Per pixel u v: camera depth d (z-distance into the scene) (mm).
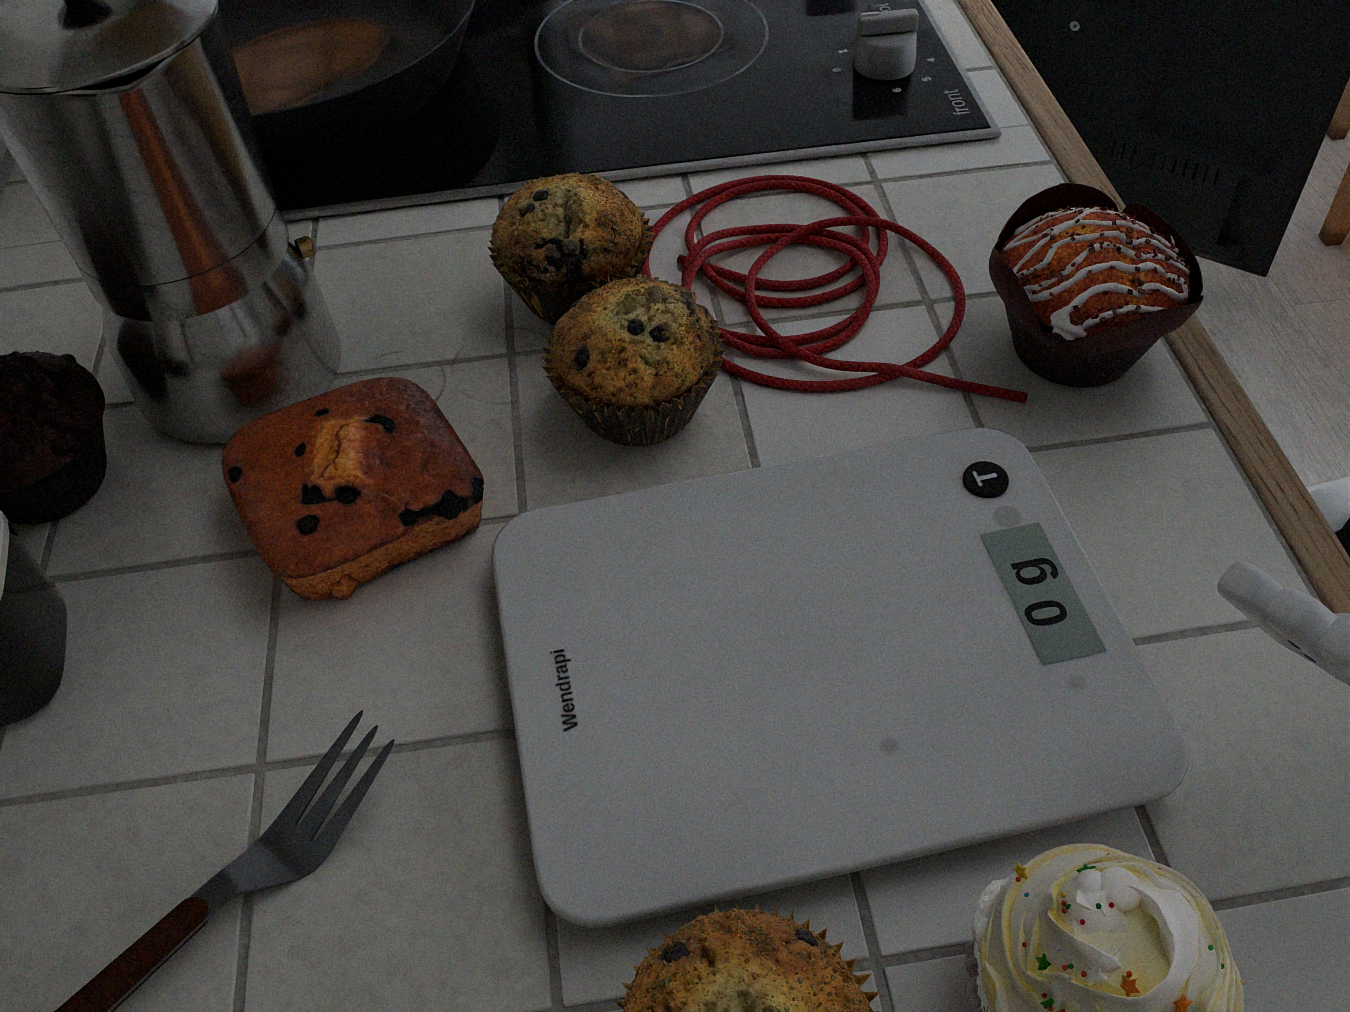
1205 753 403
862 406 518
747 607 429
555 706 406
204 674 442
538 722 402
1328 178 2090
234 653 447
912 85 674
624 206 533
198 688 438
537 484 496
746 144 642
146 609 462
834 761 388
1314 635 296
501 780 408
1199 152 1742
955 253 583
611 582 439
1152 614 441
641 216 556
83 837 400
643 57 704
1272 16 1573
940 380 519
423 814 401
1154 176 1804
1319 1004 348
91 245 440
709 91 678
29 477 456
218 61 421
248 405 504
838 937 368
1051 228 488
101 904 384
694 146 642
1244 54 1627
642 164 633
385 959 370
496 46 722
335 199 625
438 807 403
